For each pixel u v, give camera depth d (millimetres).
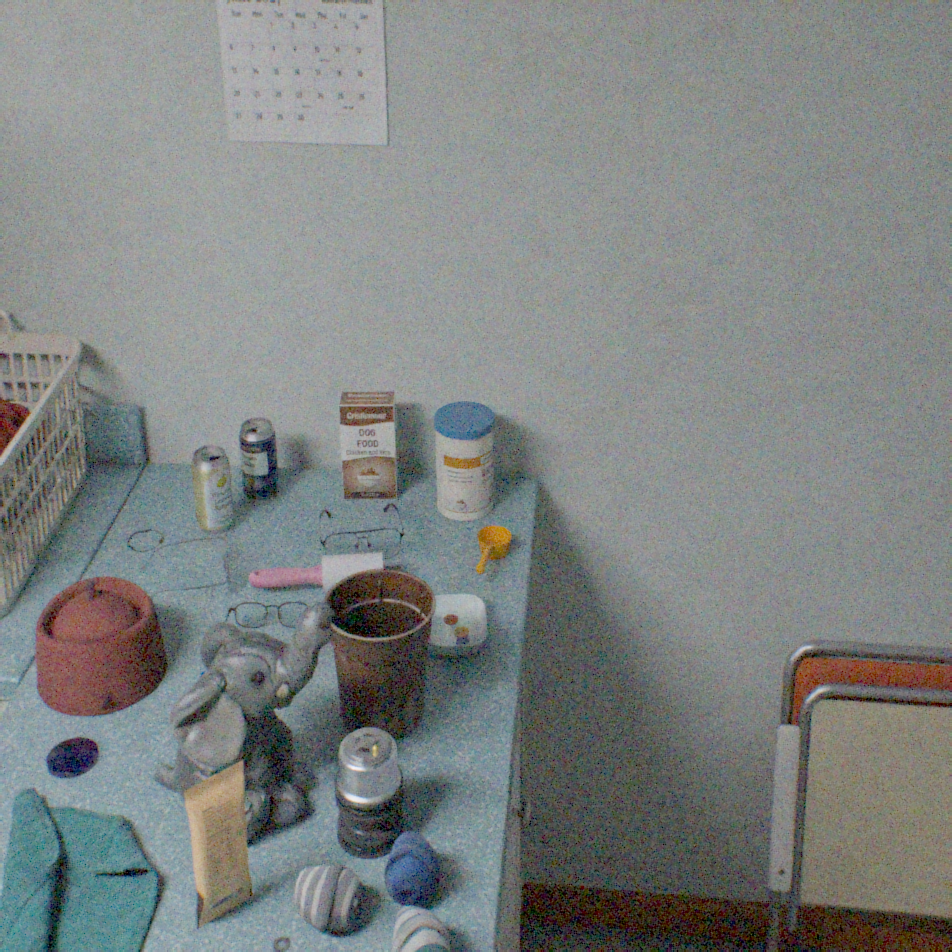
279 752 1865
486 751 1959
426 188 2411
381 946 1677
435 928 1618
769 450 2538
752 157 2335
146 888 1752
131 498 2547
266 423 2503
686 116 2320
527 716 2820
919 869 2746
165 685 2094
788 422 2513
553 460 2590
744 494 2577
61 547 2415
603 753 2836
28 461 2525
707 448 2549
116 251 2517
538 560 2677
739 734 2784
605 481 2596
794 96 2291
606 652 2742
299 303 2519
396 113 2366
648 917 2972
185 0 2332
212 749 1776
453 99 2347
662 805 2871
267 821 1830
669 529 2621
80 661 2010
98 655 2010
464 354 2525
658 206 2383
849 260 2387
